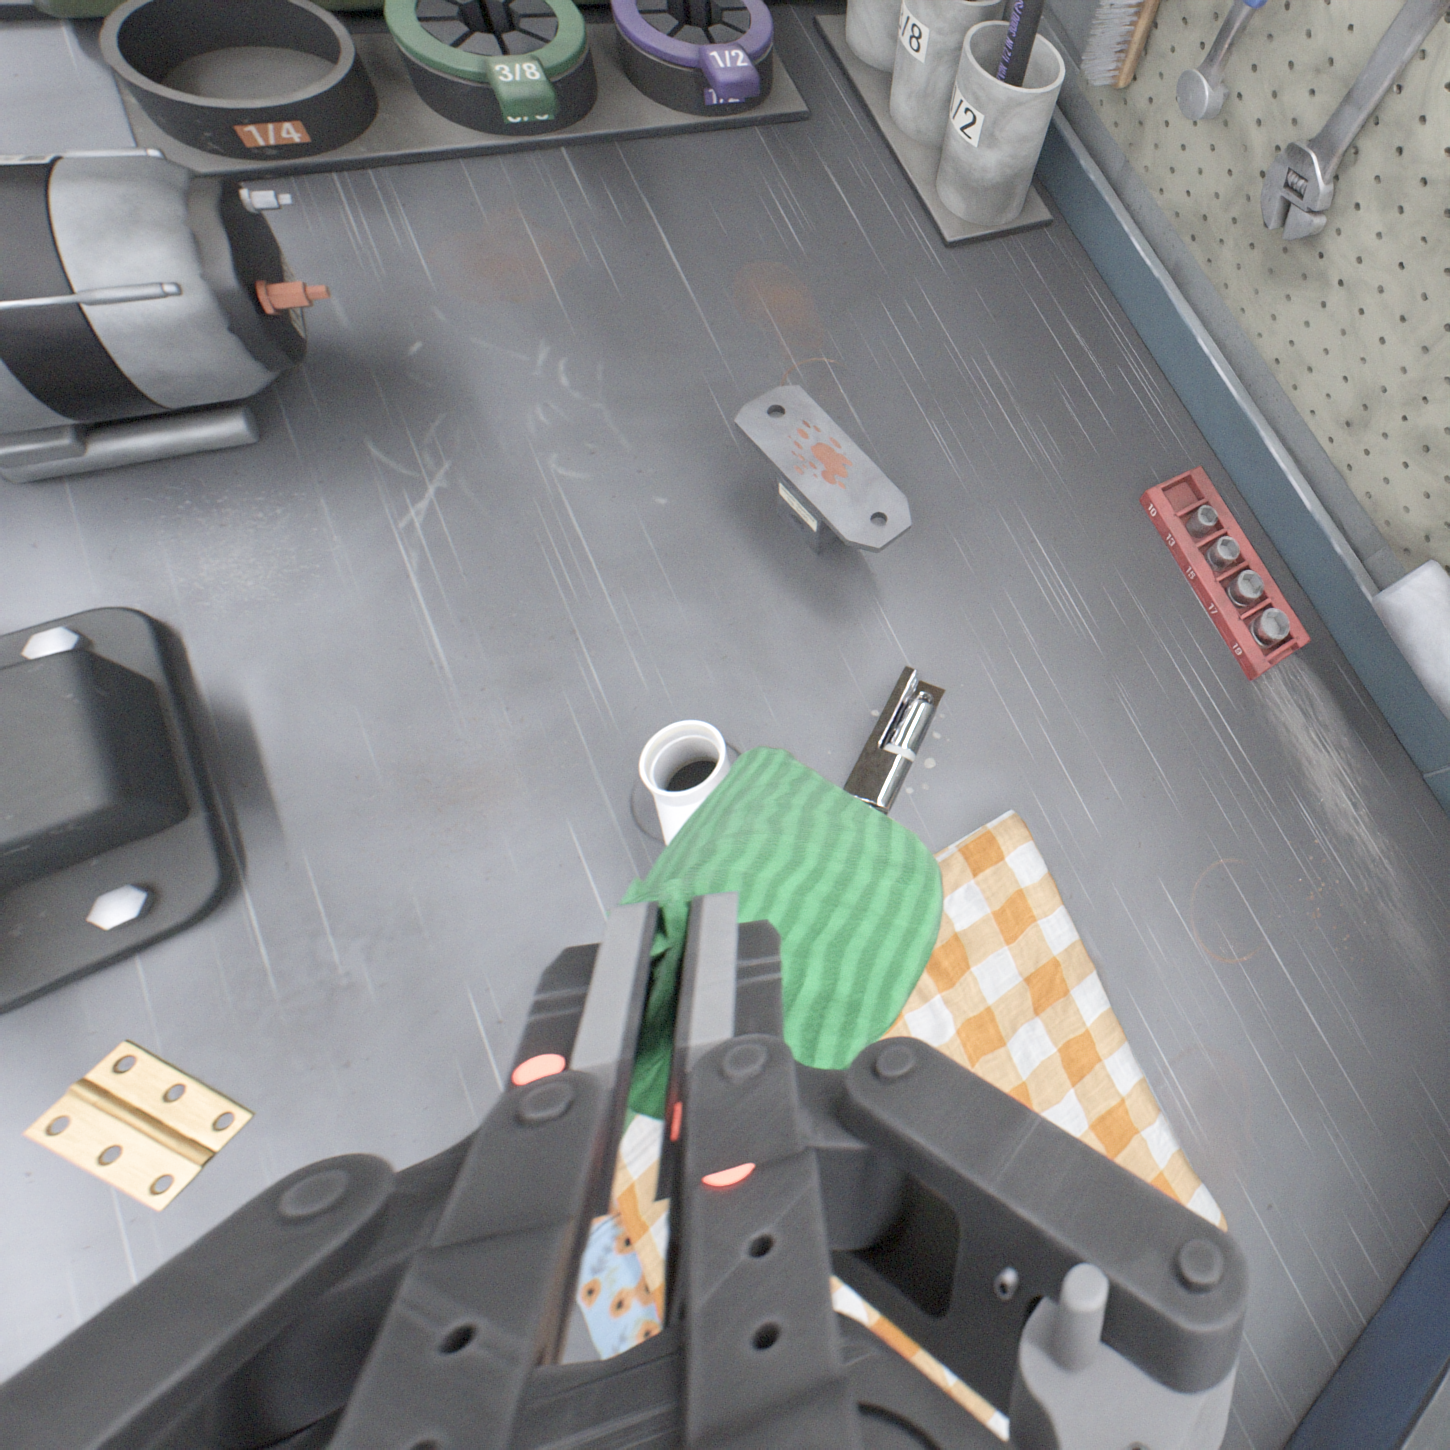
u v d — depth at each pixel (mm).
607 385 601
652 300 644
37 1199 353
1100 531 706
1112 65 680
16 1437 69
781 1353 80
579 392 591
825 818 187
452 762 472
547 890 463
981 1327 103
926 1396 84
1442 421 580
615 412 595
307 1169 92
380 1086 406
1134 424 771
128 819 382
